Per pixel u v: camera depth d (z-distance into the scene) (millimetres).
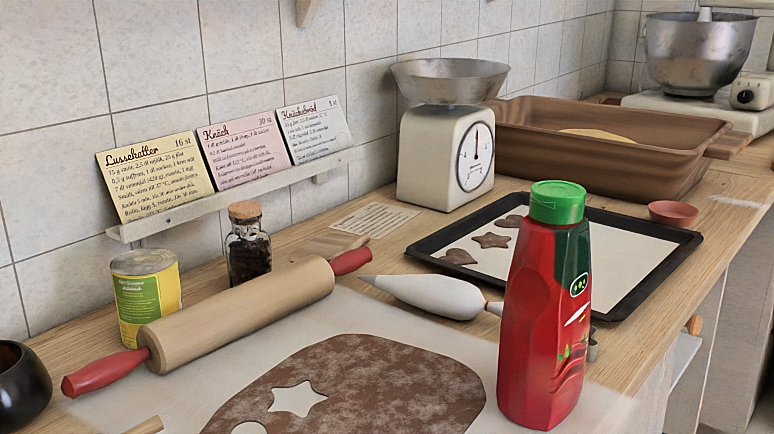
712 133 1368
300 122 1125
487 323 871
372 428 679
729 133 1278
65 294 876
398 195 1281
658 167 1195
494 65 1275
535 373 651
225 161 1004
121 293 793
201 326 777
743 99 1598
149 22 884
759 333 1610
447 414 698
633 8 2105
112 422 696
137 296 789
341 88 1207
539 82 1836
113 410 713
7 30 752
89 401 728
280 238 1128
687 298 929
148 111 911
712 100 1733
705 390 1733
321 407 710
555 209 609
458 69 1319
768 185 1355
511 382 669
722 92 1823
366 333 850
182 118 956
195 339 769
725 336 1661
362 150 1207
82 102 837
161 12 894
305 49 1116
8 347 725
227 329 798
